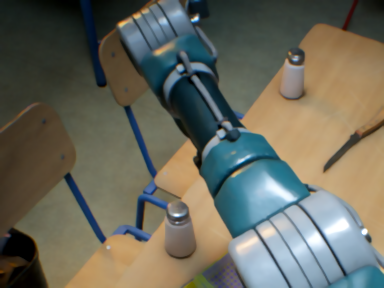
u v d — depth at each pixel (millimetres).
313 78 1326
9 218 1081
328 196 393
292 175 448
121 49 1256
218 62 2564
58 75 2404
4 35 2530
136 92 1339
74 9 2699
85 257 1874
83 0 2062
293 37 2738
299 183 443
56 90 2347
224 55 2600
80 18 2661
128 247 1356
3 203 1059
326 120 1242
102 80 2361
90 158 2139
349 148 1196
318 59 1373
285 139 1194
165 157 2180
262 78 2527
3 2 2677
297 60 1193
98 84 2375
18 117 1041
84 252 1886
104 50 1211
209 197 1078
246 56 2611
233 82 2490
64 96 2330
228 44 2653
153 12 541
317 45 1407
